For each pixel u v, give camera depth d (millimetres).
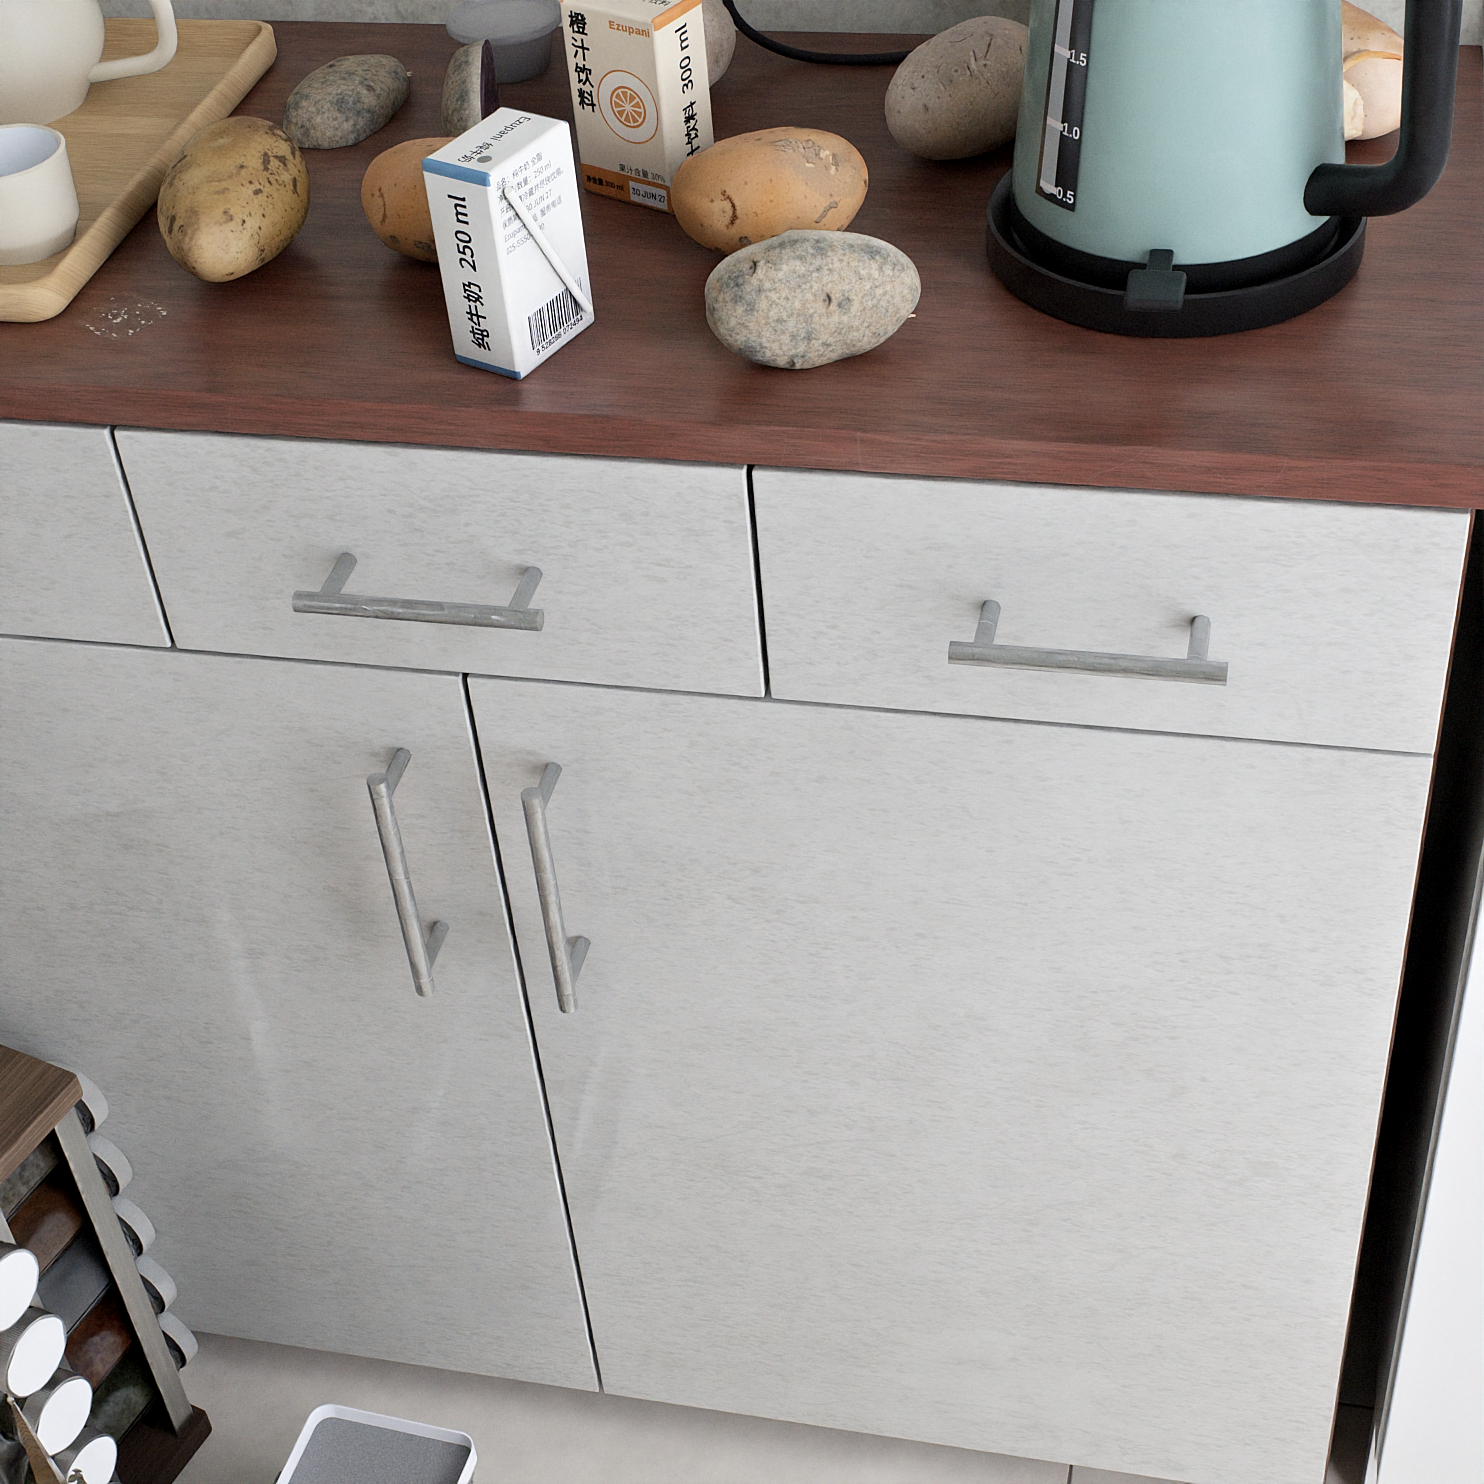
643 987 1314
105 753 1288
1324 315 1086
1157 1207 1339
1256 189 1049
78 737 1284
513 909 1296
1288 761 1108
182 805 1301
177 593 1197
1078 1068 1278
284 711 1236
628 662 1160
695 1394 1569
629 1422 1647
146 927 1378
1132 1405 1467
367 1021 1389
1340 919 1165
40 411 1139
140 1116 1503
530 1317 1553
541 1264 1511
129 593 1205
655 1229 1459
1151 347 1076
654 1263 1483
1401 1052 1543
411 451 1104
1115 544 1049
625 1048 1352
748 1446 1625
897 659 1120
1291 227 1068
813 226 1134
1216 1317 1392
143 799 1305
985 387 1061
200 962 1388
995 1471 1595
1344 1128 1262
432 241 1155
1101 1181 1335
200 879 1339
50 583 1213
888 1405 1527
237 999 1403
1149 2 1004
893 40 1353
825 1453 1616
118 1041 1456
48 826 1338
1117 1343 1429
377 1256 1547
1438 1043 1274
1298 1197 1306
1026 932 1219
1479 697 1213
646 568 1118
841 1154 1371
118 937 1390
